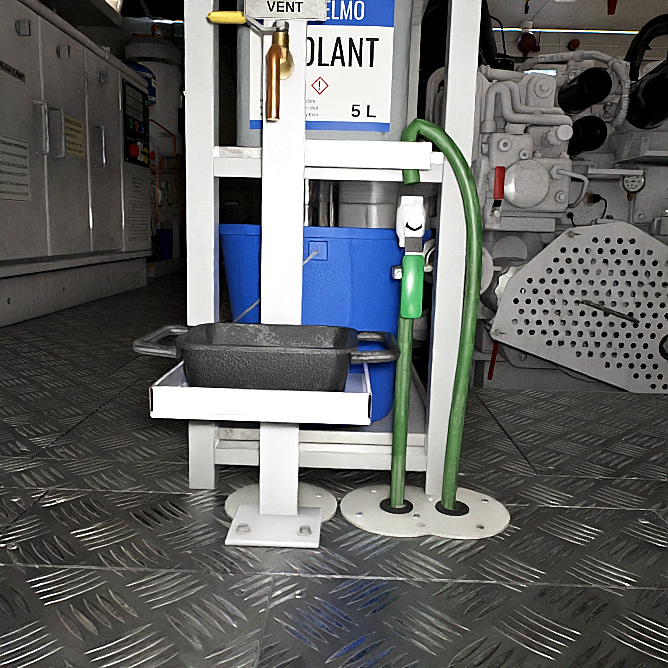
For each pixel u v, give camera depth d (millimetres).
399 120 712
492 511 695
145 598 524
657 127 1776
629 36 5974
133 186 2743
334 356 504
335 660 456
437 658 461
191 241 692
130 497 714
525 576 574
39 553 589
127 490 733
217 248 712
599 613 521
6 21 1699
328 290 757
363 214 1583
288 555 598
